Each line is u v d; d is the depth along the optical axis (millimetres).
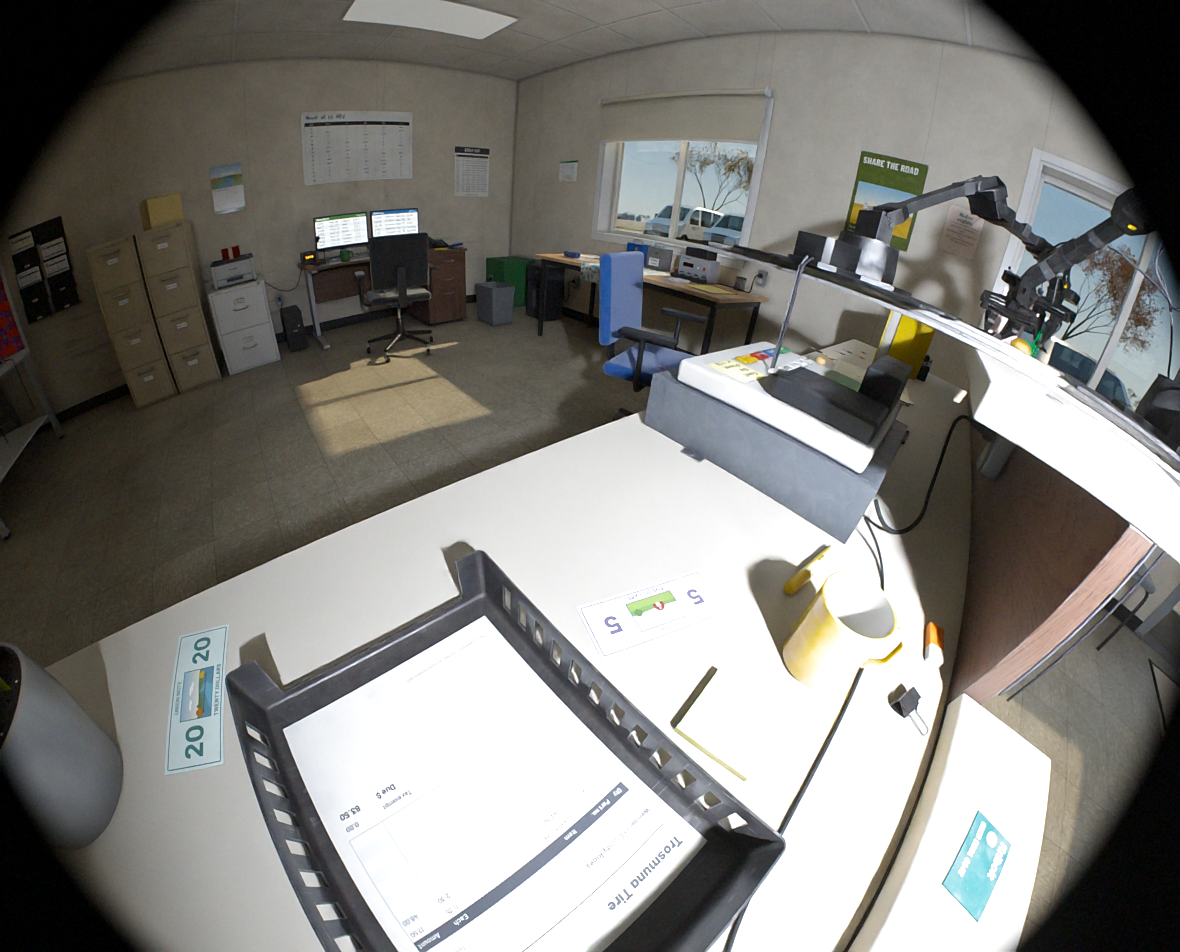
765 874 172
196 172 1965
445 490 541
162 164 1723
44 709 125
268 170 2378
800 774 275
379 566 426
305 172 2603
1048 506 304
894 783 256
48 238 1300
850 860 210
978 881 149
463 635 364
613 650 371
